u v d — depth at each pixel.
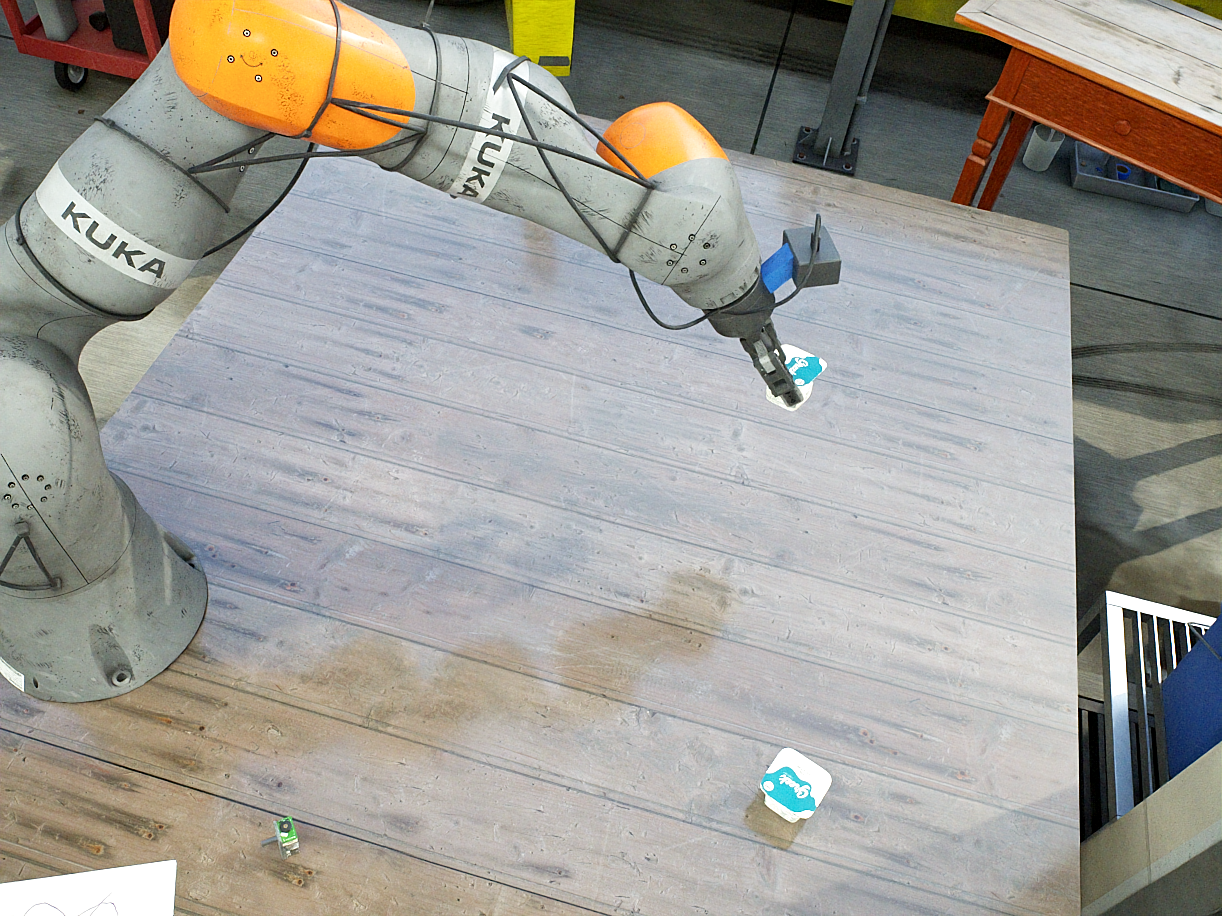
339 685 1.204
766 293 1.113
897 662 1.292
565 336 1.585
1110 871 1.597
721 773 1.183
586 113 3.266
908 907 1.110
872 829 1.159
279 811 1.110
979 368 1.628
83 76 3.098
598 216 0.939
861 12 2.866
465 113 0.885
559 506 1.390
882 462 1.490
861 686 1.267
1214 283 3.044
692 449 1.472
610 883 1.097
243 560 1.294
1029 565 1.403
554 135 0.915
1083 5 2.376
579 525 1.374
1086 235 3.126
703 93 3.397
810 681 1.265
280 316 1.555
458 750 1.170
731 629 1.299
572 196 0.932
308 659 1.221
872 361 1.614
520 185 0.932
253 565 1.291
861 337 1.645
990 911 1.115
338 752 1.156
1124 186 3.222
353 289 1.604
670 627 1.293
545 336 1.581
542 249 1.702
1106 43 2.277
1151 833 1.503
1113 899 1.564
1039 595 1.374
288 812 1.110
